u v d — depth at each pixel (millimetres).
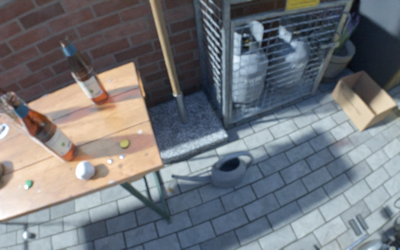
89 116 654
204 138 1387
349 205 1092
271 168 1293
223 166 1324
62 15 908
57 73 1131
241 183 1257
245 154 1062
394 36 1181
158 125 1478
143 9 1057
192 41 1335
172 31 1229
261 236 1066
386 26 1209
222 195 1226
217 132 1405
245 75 1227
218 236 1090
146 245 1083
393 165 1186
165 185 1288
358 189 1138
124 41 1162
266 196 1193
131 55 1249
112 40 1128
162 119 1506
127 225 1156
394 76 1311
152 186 1291
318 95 1598
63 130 630
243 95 1371
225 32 866
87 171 505
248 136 1442
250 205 1174
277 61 1344
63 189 511
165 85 1547
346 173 1211
